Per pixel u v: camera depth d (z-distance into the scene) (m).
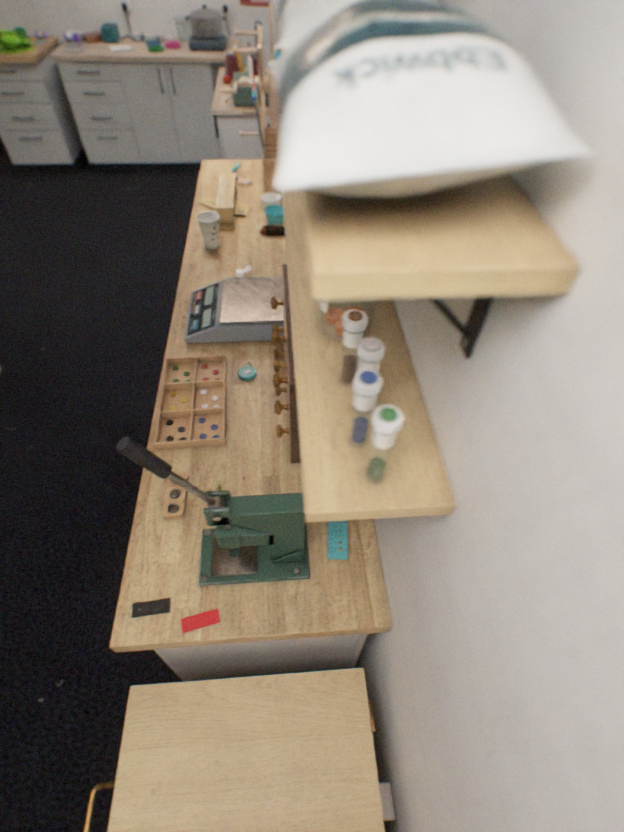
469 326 0.453
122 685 1.581
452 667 0.559
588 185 0.283
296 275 0.799
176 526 0.990
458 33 0.275
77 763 1.442
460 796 0.550
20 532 1.928
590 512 0.294
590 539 0.295
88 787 1.406
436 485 0.533
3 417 2.319
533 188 0.342
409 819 0.808
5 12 3.683
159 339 2.725
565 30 0.298
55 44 3.761
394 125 0.258
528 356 0.359
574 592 0.314
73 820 1.357
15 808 1.371
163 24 3.811
